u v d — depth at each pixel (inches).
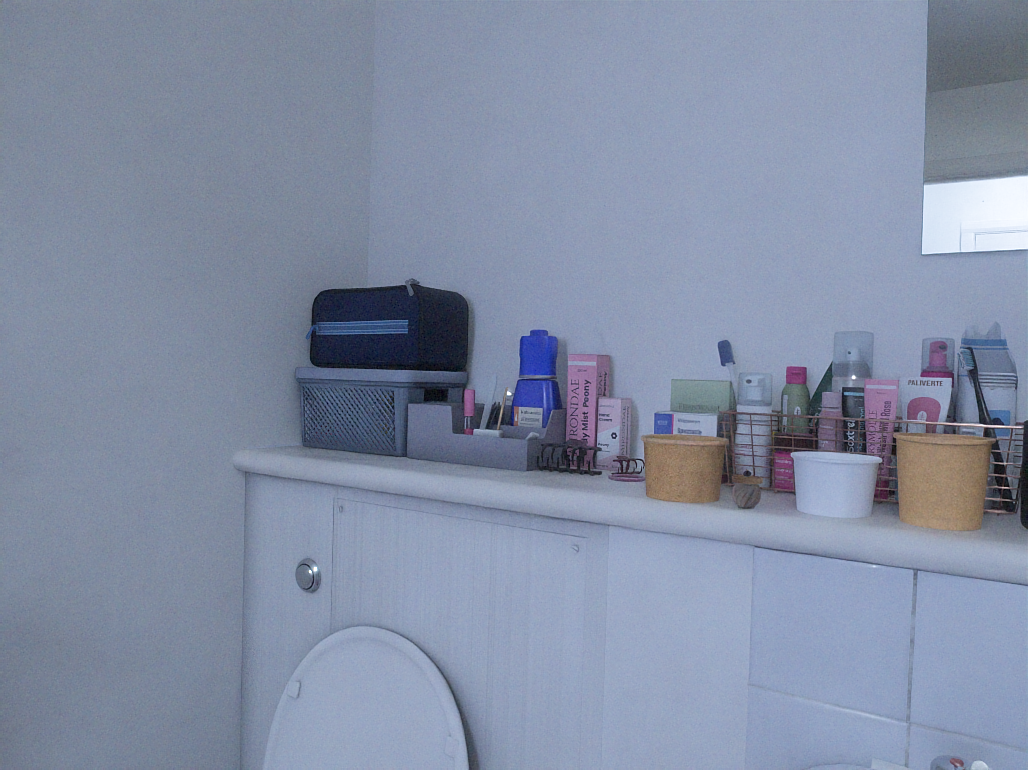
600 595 36.66
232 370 49.90
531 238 51.27
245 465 49.46
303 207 54.13
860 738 30.07
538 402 46.91
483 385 53.36
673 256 45.84
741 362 43.60
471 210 53.98
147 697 45.78
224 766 50.28
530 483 38.85
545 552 38.36
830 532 30.19
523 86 51.66
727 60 44.07
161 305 45.76
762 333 42.96
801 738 31.29
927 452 29.51
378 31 58.88
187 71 46.56
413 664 42.38
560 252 50.06
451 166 54.96
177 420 46.86
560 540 37.90
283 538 48.89
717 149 44.39
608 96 48.21
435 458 47.09
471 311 53.94
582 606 37.22
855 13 40.32
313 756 44.64
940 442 29.11
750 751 32.43
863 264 40.11
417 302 49.08
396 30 57.88
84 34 41.52
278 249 52.52
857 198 40.28
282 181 52.58
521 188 51.72
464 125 54.34
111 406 43.51
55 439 41.08
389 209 58.17
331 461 45.81
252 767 50.53
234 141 49.41
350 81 57.25
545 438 44.89
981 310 37.18
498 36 52.79
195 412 47.83
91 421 42.62
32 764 40.54
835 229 40.87
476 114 53.78
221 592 49.74
